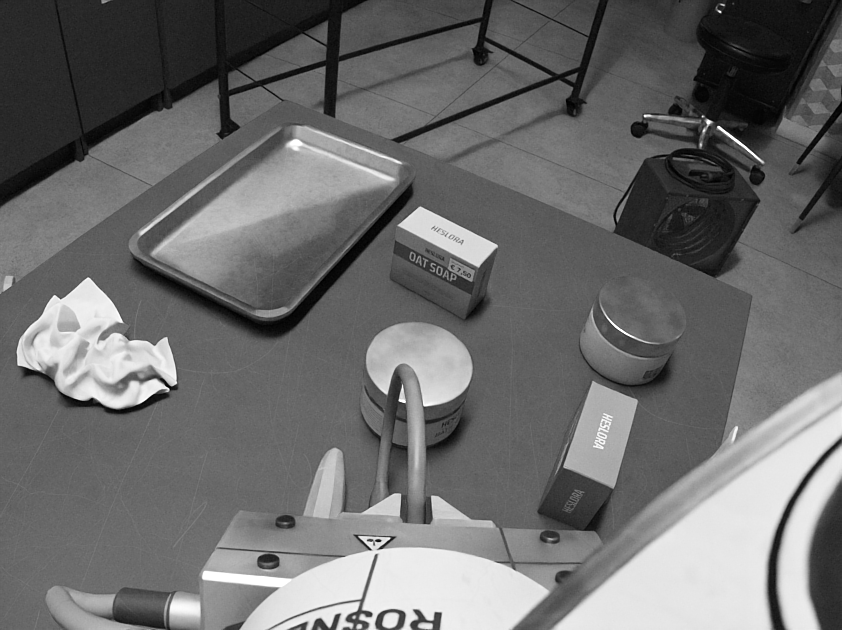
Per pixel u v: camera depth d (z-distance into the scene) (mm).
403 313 540
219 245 562
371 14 2938
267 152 657
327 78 1483
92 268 530
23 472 398
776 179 2397
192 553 380
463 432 467
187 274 534
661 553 51
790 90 2795
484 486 439
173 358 478
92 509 389
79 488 397
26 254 1630
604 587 52
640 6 3561
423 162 695
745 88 2606
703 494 53
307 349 501
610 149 2356
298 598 124
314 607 117
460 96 2479
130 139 2035
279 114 728
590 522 429
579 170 2225
